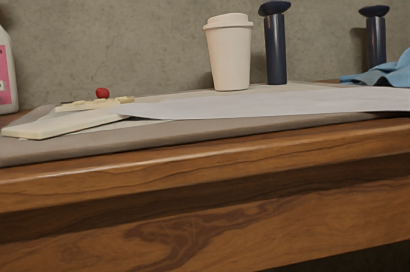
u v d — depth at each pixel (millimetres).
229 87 678
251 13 867
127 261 311
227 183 326
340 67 924
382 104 391
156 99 640
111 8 798
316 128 345
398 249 989
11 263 291
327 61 915
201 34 844
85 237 303
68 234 300
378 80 646
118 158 291
